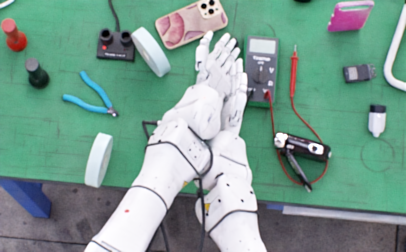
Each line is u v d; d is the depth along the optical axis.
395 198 2.073
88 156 2.088
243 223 1.813
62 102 2.116
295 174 2.084
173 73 2.134
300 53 2.148
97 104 2.116
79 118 2.108
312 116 2.114
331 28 2.139
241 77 1.959
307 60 2.145
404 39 2.159
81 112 2.111
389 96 2.127
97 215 2.862
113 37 2.140
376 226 2.864
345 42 2.156
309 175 2.083
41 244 2.840
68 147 2.092
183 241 2.847
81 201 2.872
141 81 2.129
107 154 2.038
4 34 2.152
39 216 2.830
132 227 1.706
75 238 2.846
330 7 2.175
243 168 1.930
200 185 1.846
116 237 1.684
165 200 1.772
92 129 2.102
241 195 1.847
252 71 2.102
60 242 2.850
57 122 2.105
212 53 2.033
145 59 2.128
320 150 2.033
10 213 2.861
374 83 2.134
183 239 2.848
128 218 1.716
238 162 1.934
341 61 2.145
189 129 1.879
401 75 2.139
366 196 2.074
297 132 2.106
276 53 2.112
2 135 2.097
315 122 2.111
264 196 2.071
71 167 2.082
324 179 2.082
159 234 2.851
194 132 1.860
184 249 2.841
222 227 1.824
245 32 2.159
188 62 2.141
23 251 2.835
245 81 1.954
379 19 2.169
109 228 1.694
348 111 2.118
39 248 2.837
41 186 2.721
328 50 2.151
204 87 1.941
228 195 1.828
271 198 2.071
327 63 2.144
